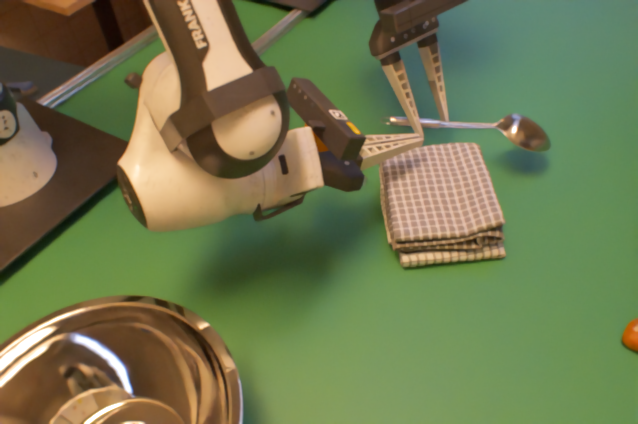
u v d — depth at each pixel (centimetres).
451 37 111.2
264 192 58.4
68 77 187.1
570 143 88.5
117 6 264.7
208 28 42.7
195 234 79.1
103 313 59.2
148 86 52.3
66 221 82.0
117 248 78.1
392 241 71.8
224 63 43.7
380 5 73.6
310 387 63.0
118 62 109.1
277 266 74.7
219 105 42.8
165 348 61.1
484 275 72.2
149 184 52.2
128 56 110.7
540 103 95.7
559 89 98.1
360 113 96.1
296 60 108.2
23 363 57.4
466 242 71.3
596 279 71.1
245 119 44.8
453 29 113.1
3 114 75.2
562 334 66.1
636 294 69.4
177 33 41.8
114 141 89.8
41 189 83.0
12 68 192.0
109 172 84.8
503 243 75.6
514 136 77.9
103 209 83.3
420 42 77.9
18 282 74.9
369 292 71.2
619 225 76.9
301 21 118.1
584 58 104.0
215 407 57.2
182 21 41.6
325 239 77.5
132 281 74.1
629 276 71.2
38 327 57.1
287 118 48.4
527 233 76.6
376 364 64.5
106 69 107.3
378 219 79.5
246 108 44.7
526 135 78.0
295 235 78.2
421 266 73.6
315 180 55.7
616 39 107.7
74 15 246.2
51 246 78.9
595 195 80.8
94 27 257.4
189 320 56.8
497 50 107.2
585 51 105.5
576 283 70.8
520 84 99.6
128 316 59.7
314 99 60.9
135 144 53.0
